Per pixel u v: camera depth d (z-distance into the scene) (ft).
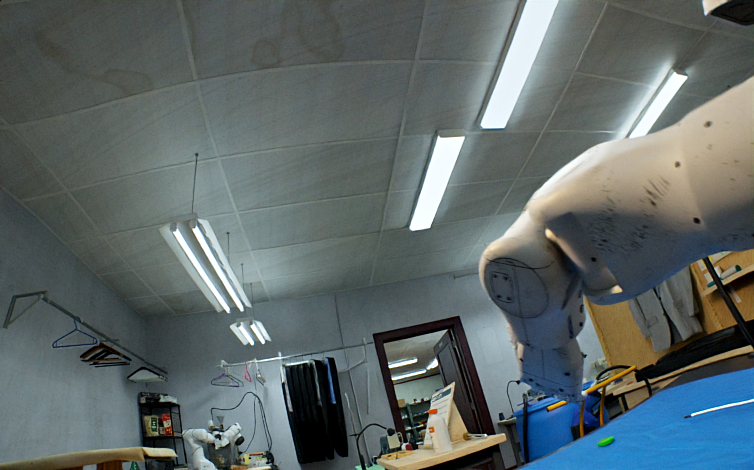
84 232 7.796
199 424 11.297
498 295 0.980
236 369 12.593
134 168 6.738
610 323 8.821
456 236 13.037
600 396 4.830
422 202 10.186
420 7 5.445
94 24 3.989
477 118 8.145
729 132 0.362
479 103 7.737
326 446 10.233
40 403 5.899
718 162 0.380
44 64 4.170
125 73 4.881
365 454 11.595
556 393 1.225
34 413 5.693
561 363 1.084
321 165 8.356
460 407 14.625
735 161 0.356
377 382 13.011
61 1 3.604
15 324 5.672
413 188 9.949
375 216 10.720
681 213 0.472
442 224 12.053
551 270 0.831
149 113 5.772
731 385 2.281
